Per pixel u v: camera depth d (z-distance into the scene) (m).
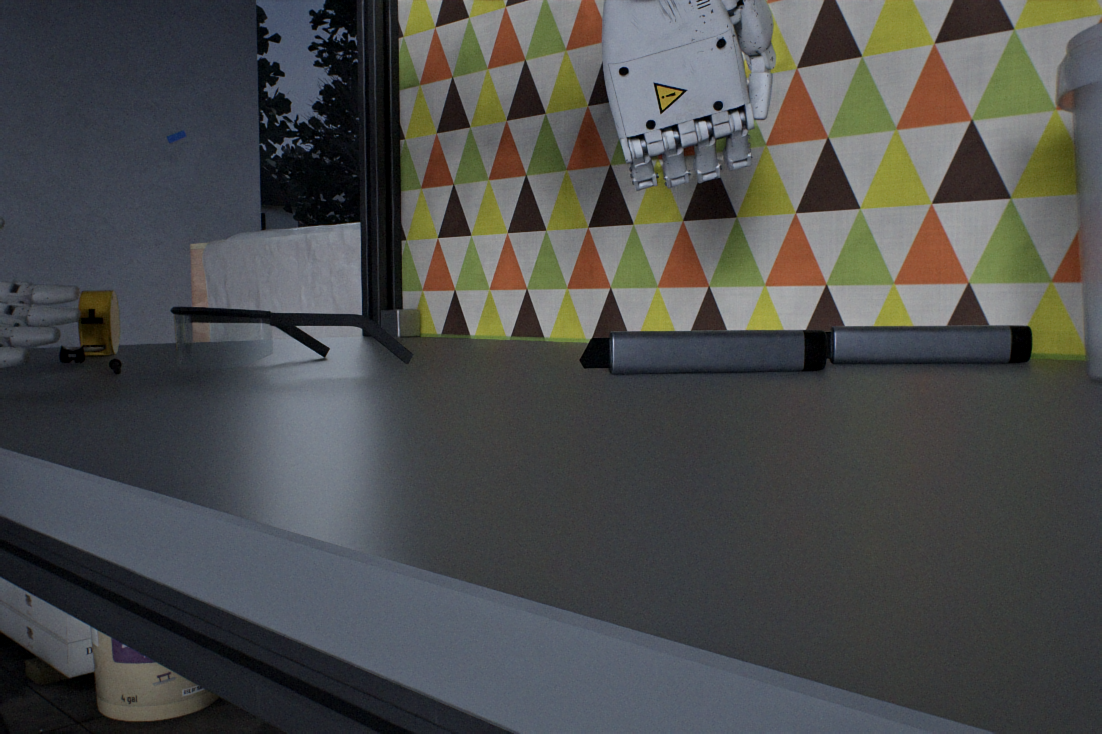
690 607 0.174
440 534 0.229
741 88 0.611
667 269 1.104
